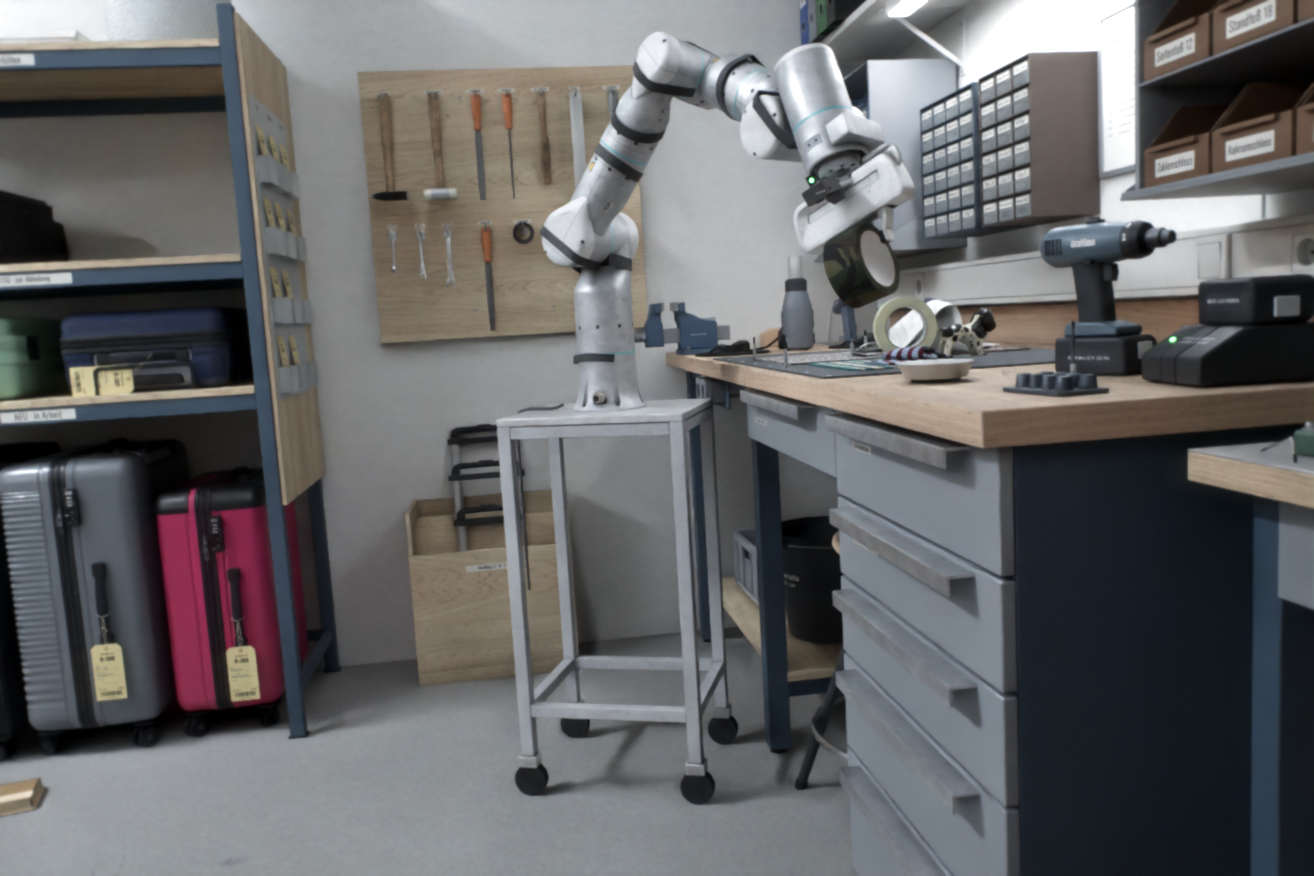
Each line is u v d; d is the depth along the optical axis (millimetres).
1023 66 2115
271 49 2988
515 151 3083
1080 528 1123
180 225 3003
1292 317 1146
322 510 3100
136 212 2982
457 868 1967
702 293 3242
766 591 2342
